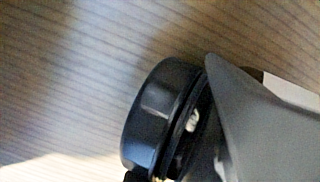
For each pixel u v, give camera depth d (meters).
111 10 0.092
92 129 0.124
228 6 0.093
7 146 0.129
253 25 0.097
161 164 0.078
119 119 0.121
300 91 0.087
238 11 0.094
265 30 0.099
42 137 0.126
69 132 0.124
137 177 0.094
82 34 0.097
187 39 0.100
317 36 0.101
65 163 0.137
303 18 0.096
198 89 0.079
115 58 0.103
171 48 0.102
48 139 0.127
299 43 0.102
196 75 0.082
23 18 0.091
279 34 0.100
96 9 0.091
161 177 0.082
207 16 0.095
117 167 0.140
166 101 0.075
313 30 0.099
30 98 0.112
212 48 0.103
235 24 0.097
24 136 0.125
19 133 0.124
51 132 0.124
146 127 0.075
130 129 0.076
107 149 0.132
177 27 0.097
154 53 0.103
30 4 0.088
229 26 0.098
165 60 0.085
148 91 0.077
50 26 0.094
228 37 0.100
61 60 0.102
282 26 0.098
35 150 0.131
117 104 0.116
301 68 0.110
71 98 0.113
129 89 0.112
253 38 0.101
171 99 0.075
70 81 0.108
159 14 0.094
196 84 0.080
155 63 0.105
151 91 0.077
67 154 0.133
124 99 0.115
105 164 0.139
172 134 0.075
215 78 0.059
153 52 0.103
